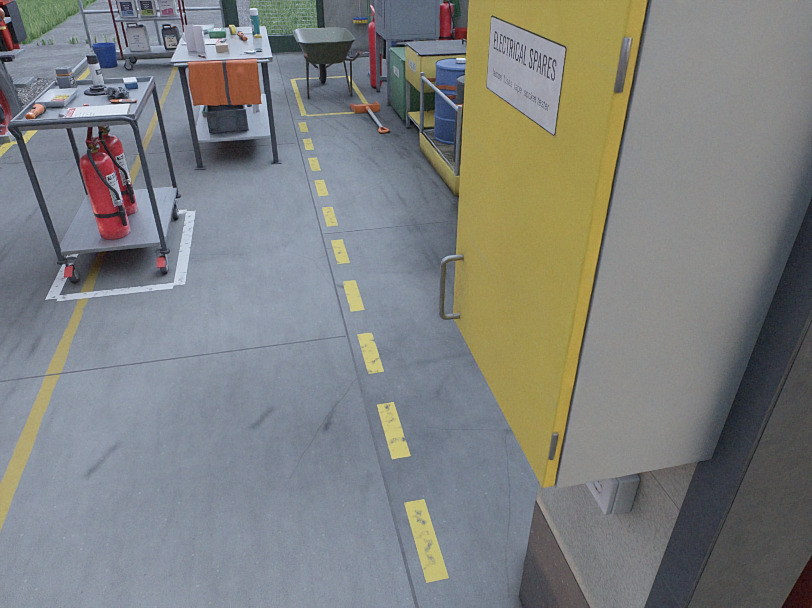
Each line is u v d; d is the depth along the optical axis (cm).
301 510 204.4
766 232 65.7
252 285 326.7
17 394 253.2
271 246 364.5
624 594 116.4
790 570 98.0
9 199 423.5
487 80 82.4
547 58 64.6
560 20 61.0
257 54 445.9
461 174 98.9
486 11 79.9
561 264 67.4
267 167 476.2
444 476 216.7
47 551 191.3
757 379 75.3
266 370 266.5
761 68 55.2
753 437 77.1
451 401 249.7
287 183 448.4
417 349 279.2
